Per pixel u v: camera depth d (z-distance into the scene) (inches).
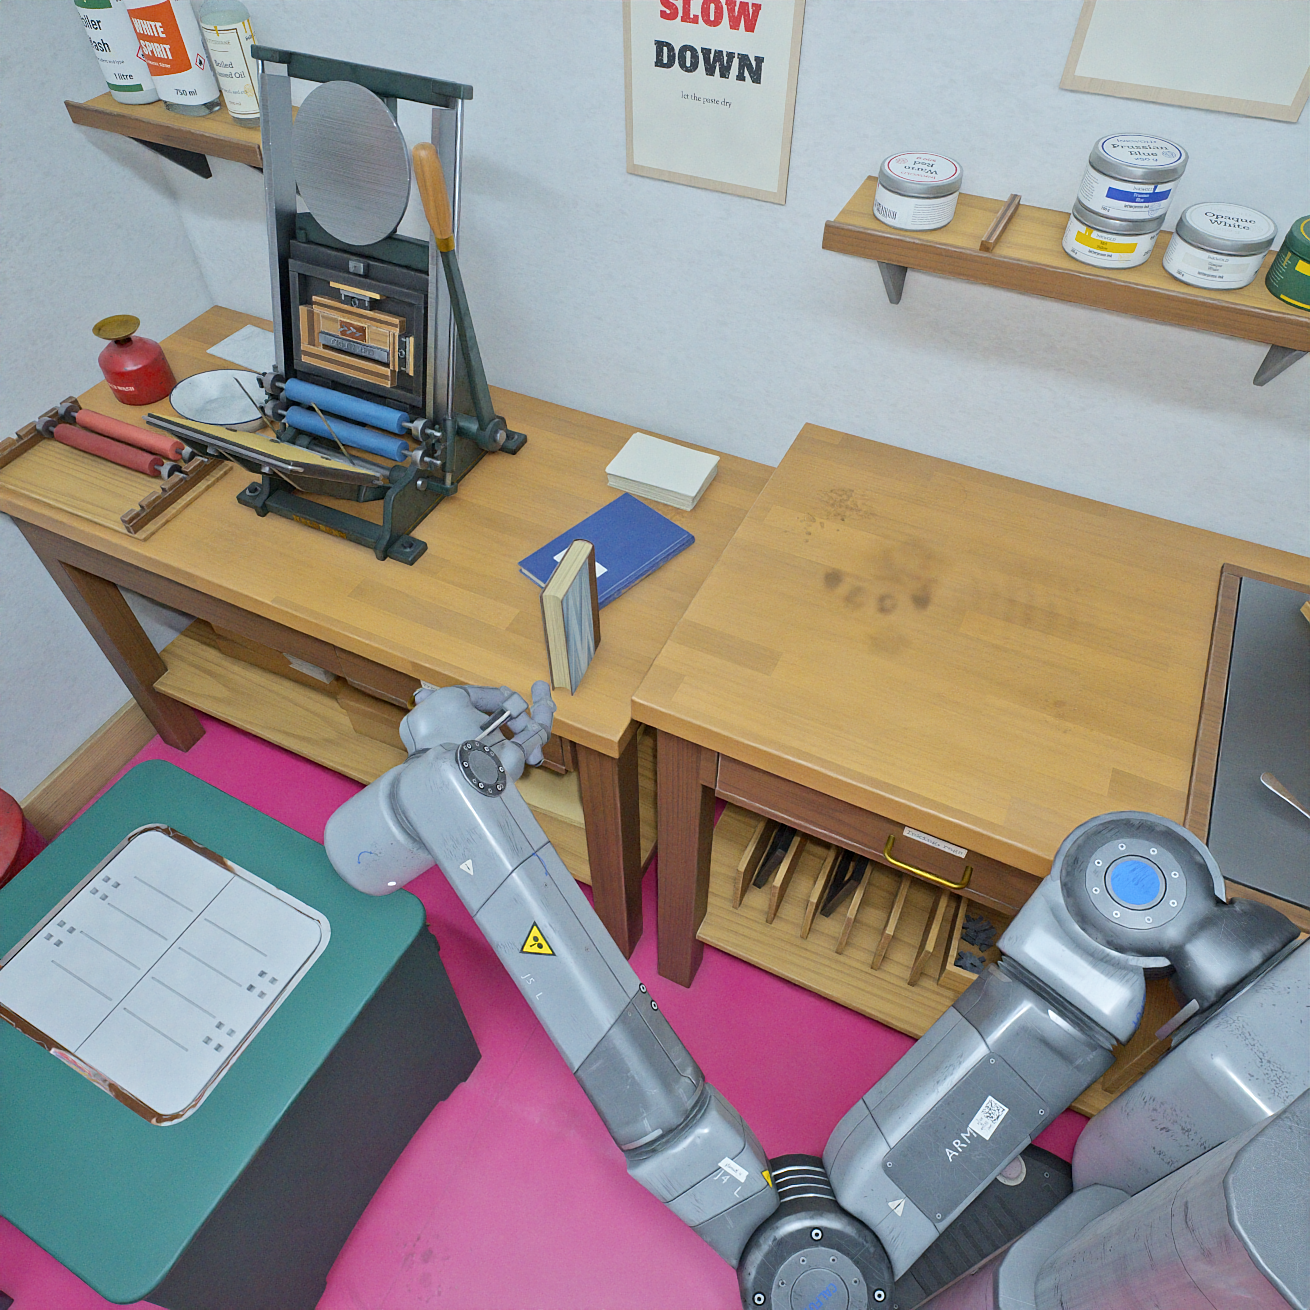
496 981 70.07
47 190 61.42
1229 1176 15.64
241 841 52.15
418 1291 57.80
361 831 27.51
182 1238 40.05
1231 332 38.65
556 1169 62.01
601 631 52.00
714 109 47.92
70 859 51.53
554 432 63.59
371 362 54.65
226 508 58.80
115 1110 43.31
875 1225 25.80
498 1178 61.70
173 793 54.18
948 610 47.44
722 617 47.24
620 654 50.92
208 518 58.21
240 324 72.52
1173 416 48.64
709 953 71.33
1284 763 40.77
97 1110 43.32
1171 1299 17.48
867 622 46.95
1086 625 46.72
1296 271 37.99
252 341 70.80
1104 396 49.48
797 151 47.75
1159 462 50.64
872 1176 25.88
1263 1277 14.93
